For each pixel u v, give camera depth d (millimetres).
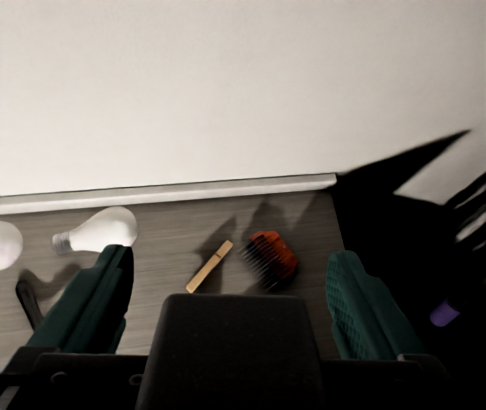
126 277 178
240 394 66
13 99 362
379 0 315
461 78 432
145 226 574
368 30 344
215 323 82
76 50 319
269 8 307
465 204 900
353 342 149
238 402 64
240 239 586
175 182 575
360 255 1288
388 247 1231
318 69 383
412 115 491
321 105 442
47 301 516
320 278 578
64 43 310
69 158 472
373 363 104
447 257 1516
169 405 63
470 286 574
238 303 89
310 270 581
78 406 88
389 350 123
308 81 399
